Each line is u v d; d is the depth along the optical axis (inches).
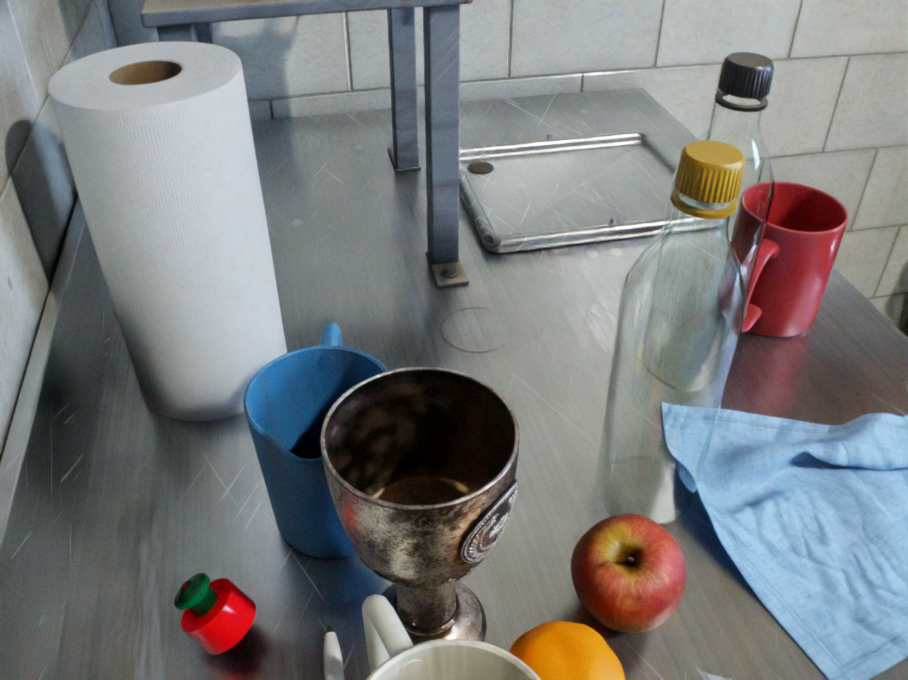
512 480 13.52
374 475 15.82
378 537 13.07
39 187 21.62
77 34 28.15
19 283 19.14
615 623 16.00
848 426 21.55
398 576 13.95
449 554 13.34
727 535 18.77
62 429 19.17
